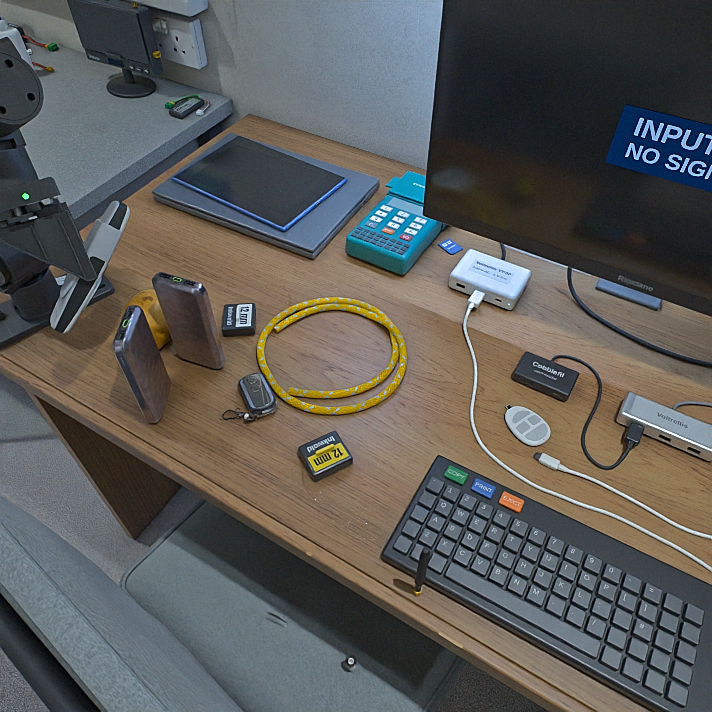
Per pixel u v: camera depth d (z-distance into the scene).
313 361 0.786
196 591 0.868
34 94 0.517
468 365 0.780
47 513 1.445
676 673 0.523
